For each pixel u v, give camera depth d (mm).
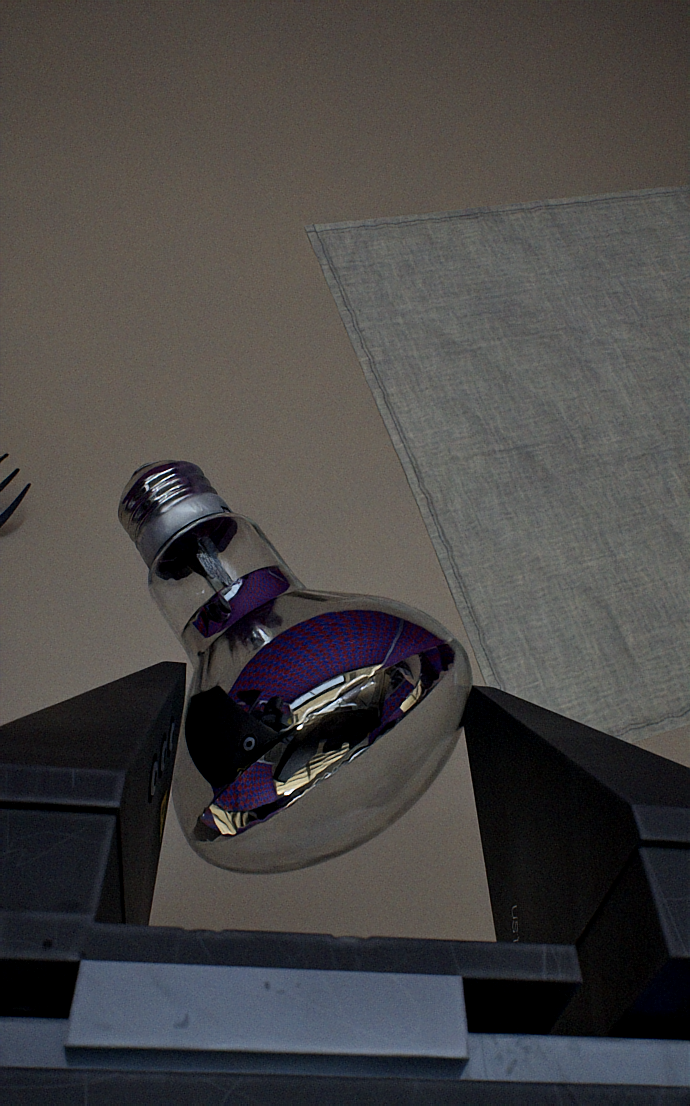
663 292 634
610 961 120
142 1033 86
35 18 586
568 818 139
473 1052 95
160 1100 82
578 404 569
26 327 488
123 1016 87
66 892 99
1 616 420
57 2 597
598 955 124
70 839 104
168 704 162
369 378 534
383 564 485
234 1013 89
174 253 536
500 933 168
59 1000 97
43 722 131
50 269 508
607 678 491
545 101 691
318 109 620
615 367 591
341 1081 86
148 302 516
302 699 180
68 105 562
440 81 668
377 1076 92
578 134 684
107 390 485
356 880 413
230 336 521
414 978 94
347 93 635
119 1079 83
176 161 566
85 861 103
